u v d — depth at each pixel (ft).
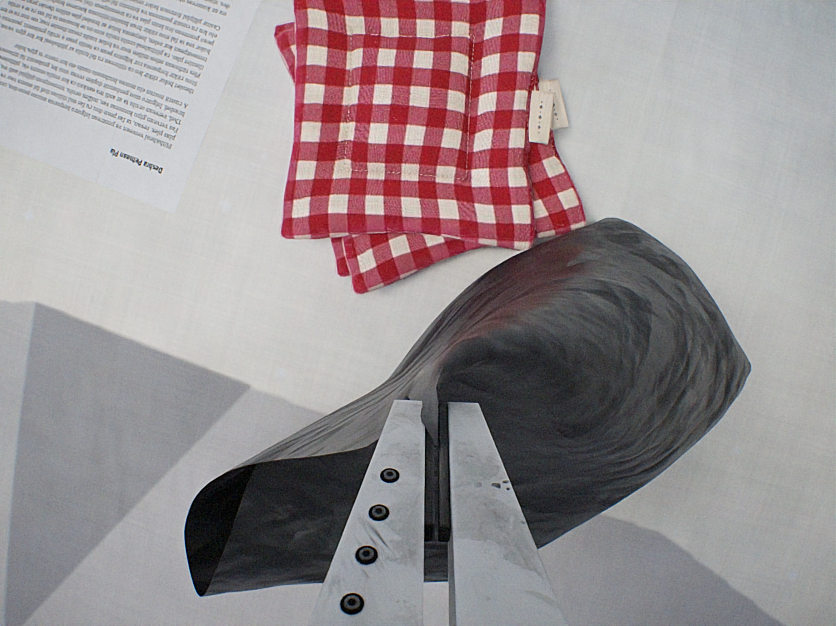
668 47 1.029
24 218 1.056
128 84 1.042
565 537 1.073
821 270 1.045
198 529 0.884
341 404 1.066
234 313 1.060
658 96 1.033
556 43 1.031
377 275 0.979
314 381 1.064
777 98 1.030
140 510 1.080
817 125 1.032
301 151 0.931
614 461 0.757
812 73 1.027
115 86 1.042
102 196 1.053
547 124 0.946
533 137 0.943
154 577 1.086
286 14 1.034
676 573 1.074
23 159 1.051
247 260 1.056
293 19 1.034
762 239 1.043
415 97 0.914
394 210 0.933
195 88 1.041
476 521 0.325
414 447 0.375
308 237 0.951
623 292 0.689
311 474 0.809
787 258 1.044
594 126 1.038
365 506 0.330
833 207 1.039
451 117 0.926
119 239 1.056
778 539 1.070
